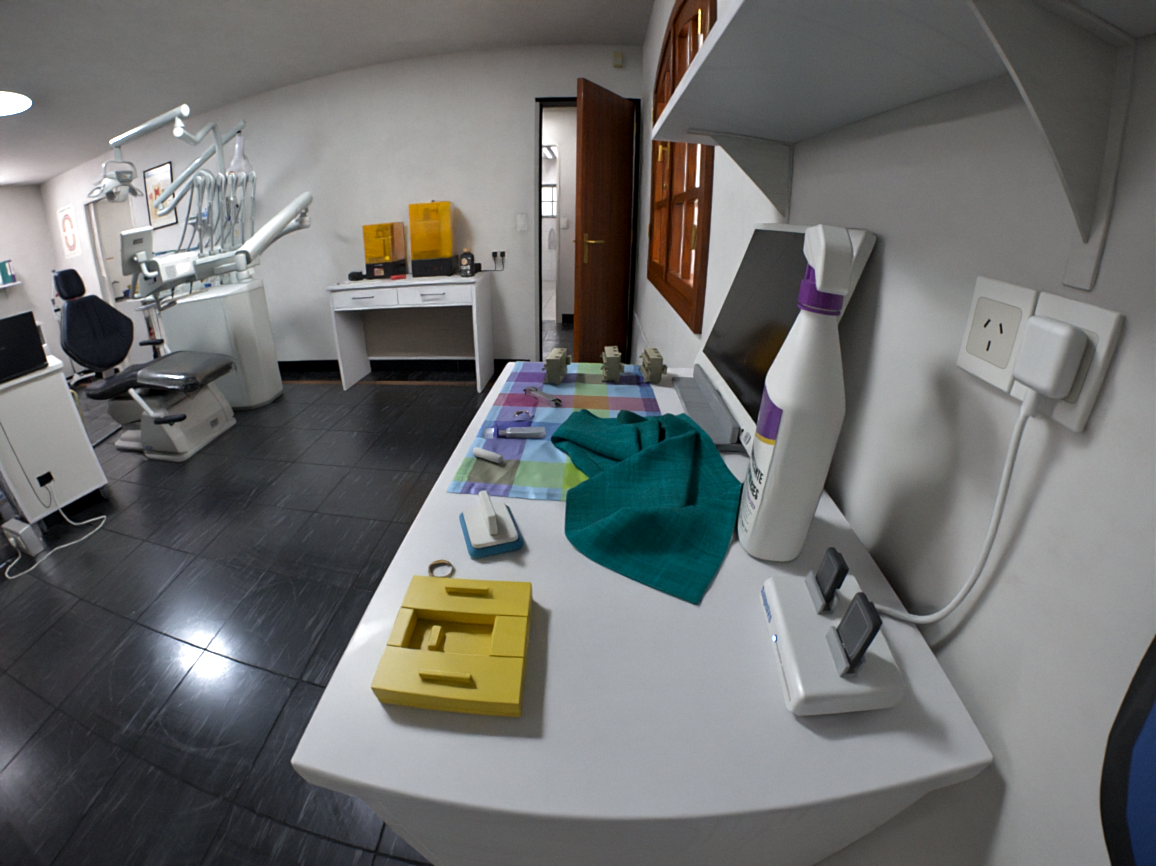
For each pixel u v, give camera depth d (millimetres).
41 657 819
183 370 1978
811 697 204
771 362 481
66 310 1773
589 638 281
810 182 485
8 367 1105
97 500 1643
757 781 182
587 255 2569
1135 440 122
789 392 291
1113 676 114
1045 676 154
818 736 200
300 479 1994
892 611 272
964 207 236
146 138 2568
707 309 1074
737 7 189
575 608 306
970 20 131
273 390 2911
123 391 1951
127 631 1020
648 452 471
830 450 293
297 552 1520
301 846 623
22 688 704
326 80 2471
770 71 278
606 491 429
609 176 2532
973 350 236
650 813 172
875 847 246
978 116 201
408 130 2665
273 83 2358
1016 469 203
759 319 546
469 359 3417
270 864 569
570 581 331
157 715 804
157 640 1025
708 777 188
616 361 713
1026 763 147
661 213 1800
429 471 2115
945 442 276
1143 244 110
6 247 2451
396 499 1891
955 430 265
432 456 2252
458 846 262
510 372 771
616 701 236
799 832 223
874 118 326
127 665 910
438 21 1915
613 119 2392
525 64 2443
